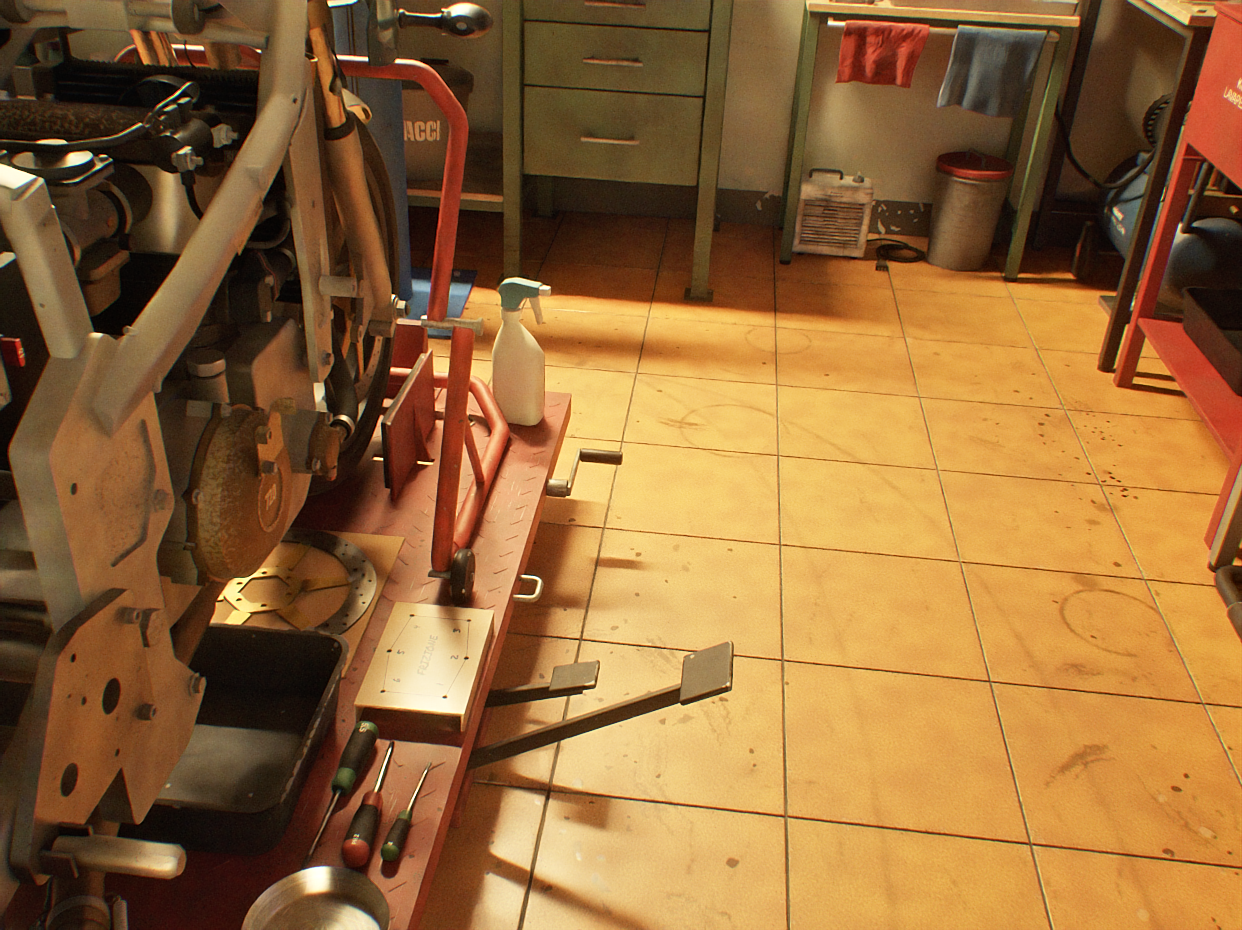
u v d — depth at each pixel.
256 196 1.029
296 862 1.301
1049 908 1.530
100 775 0.891
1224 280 2.935
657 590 2.086
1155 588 2.151
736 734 1.783
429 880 1.328
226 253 0.976
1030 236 3.704
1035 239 3.648
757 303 3.224
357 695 1.492
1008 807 1.678
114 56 3.739
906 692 1.880
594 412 2.647
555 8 2.921
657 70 2.969
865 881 1.556
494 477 2.013
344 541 1.819
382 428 1.873
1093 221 3.658
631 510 2.306
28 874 0.809
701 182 3.069
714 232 3.702
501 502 1.946
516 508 1.931
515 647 1.937
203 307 0.978
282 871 1.290
